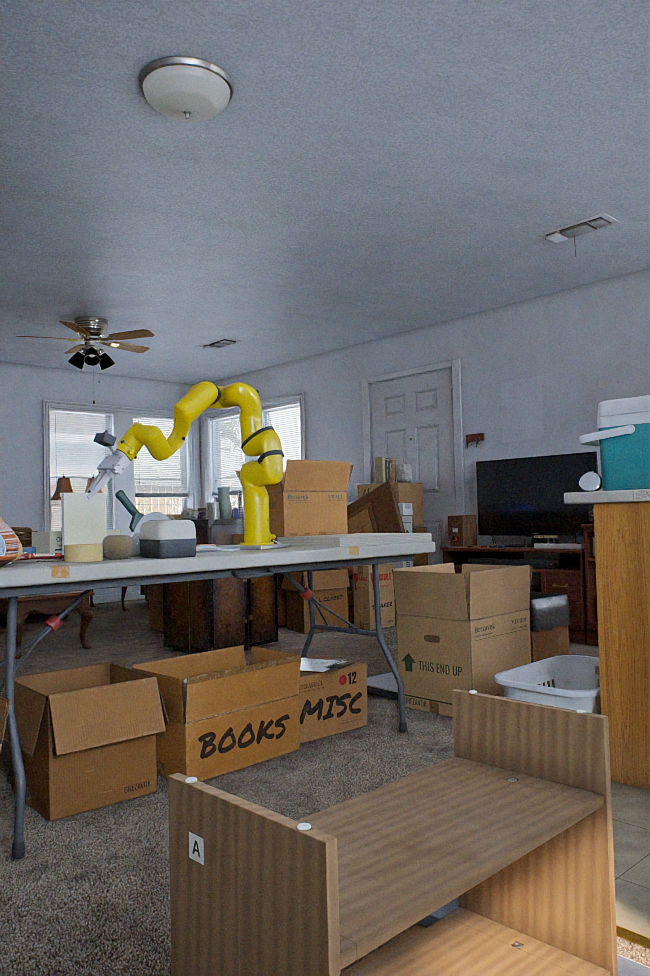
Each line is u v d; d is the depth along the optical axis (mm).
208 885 854
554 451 5465
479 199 3801
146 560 2125
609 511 2356
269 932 776
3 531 1965
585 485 2458
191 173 3435
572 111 2985
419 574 3223
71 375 7779
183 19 2377
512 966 1127
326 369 7248
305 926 737
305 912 737
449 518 5621
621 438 2350
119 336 5805
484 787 1160
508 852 938
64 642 5358
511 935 1209
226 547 2741
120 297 5308
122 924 1590
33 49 2508
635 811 2107
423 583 3213
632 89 2839
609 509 2356
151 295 5280
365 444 6831
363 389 6854
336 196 3722
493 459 5849
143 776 2326
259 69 2652
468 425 6024
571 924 1155
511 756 1232
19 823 1913
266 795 2302
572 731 1156
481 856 928
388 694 3446
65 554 2135
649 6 2372
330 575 5567
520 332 5678
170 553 2214
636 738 2289
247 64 2621
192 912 876
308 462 3145
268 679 2640
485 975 1107
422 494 6289
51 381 7630
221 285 5094
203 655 2843
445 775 1218
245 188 3606
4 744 2912
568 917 1159
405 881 869
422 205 3857
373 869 901
